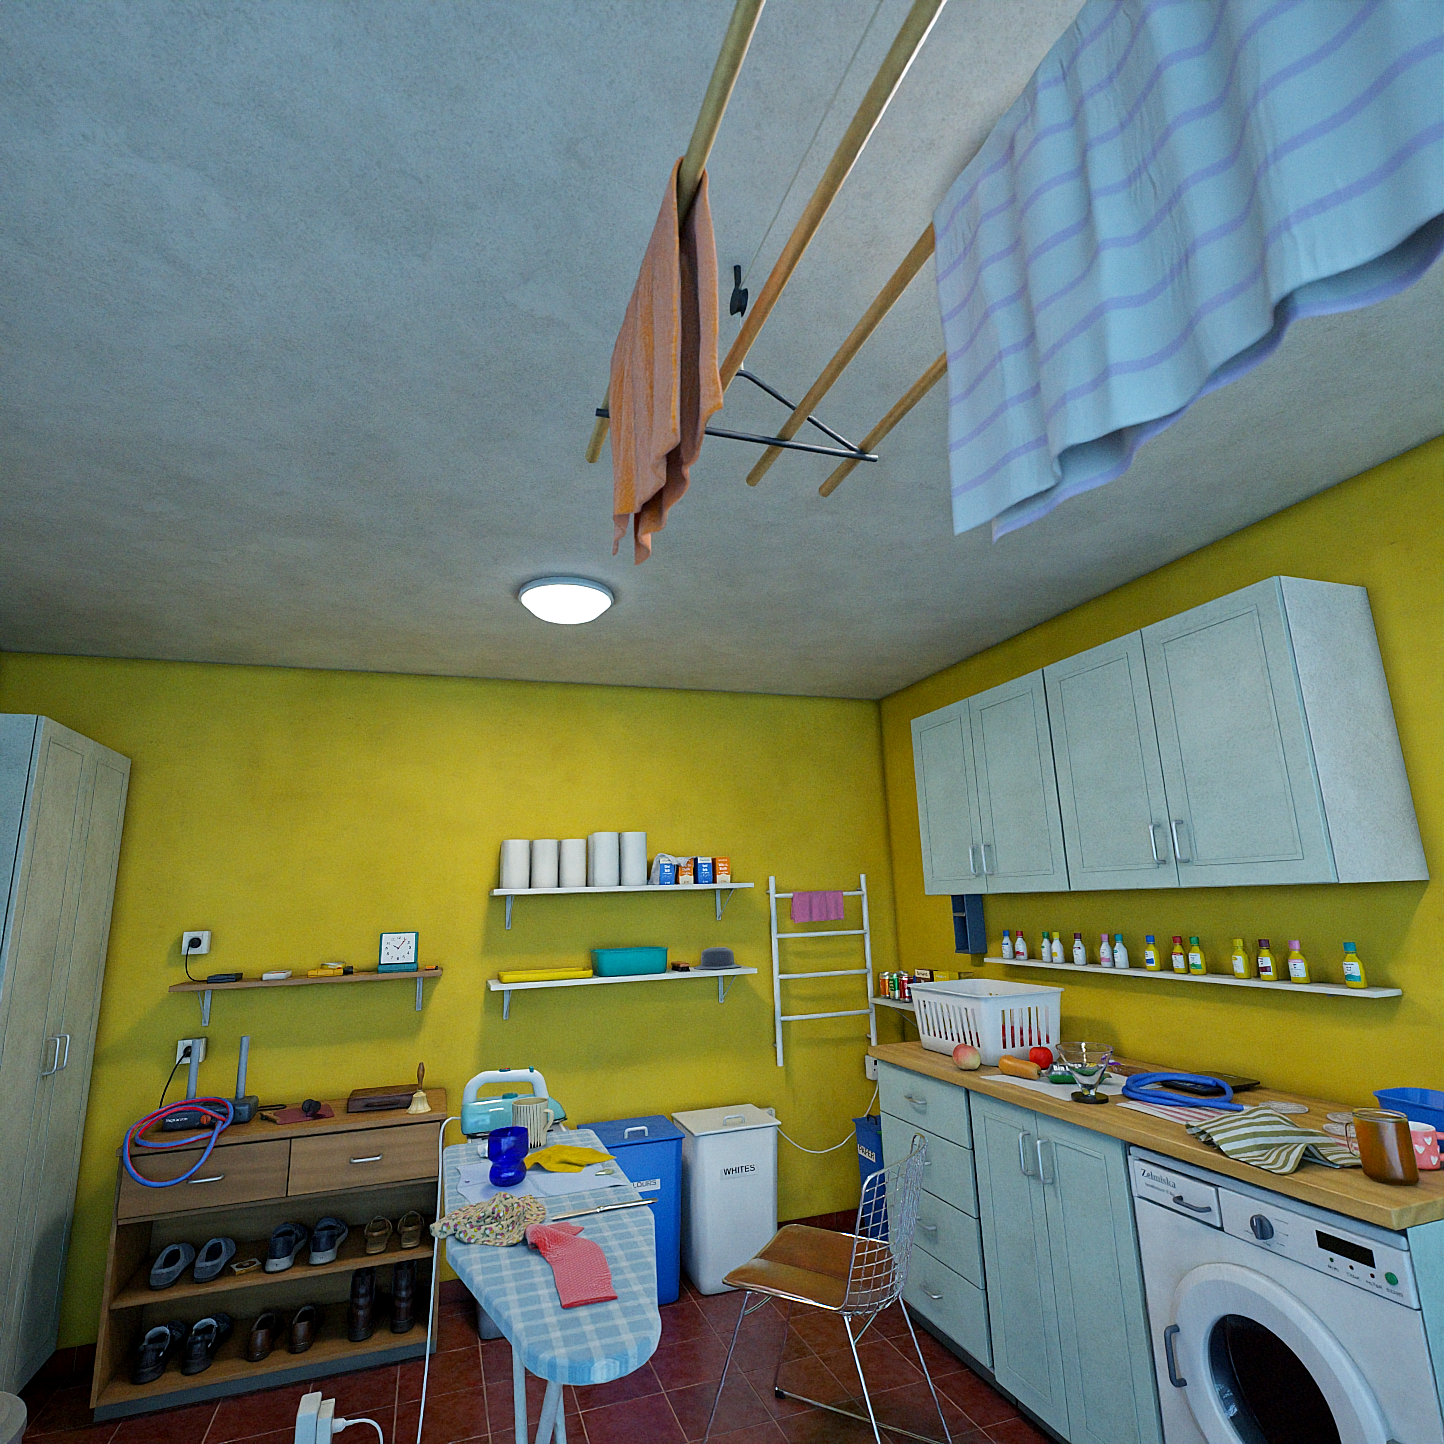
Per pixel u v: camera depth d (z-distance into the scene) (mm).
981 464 784
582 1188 1668
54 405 1611
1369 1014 1987
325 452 1808
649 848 3705
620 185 1161
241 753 3242
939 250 865
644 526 960
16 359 1476
